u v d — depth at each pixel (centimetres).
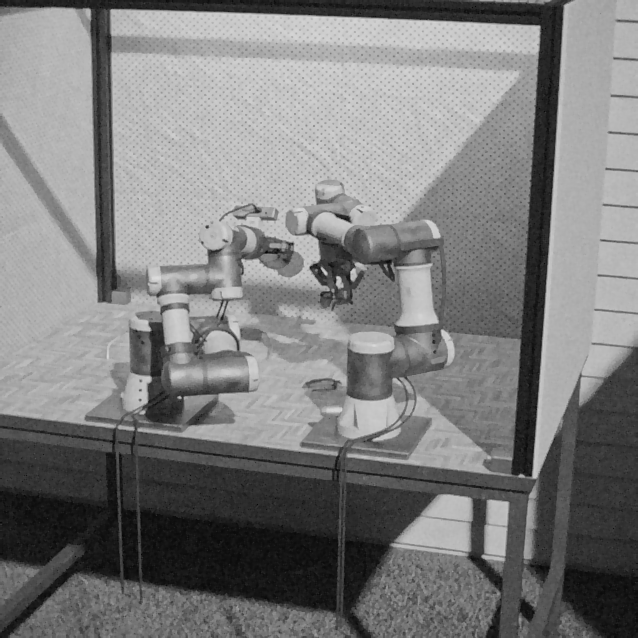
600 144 320.5
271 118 356.3
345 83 348.4
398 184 352.4
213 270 282.5
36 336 349.2
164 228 373.4
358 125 350.7
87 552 419.2
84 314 370.5
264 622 380.9
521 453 271.2
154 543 426.1
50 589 396.2
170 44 357.7
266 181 361.7
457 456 281.6
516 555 278.4
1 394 311.4
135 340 294.8
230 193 365.3
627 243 379.8
